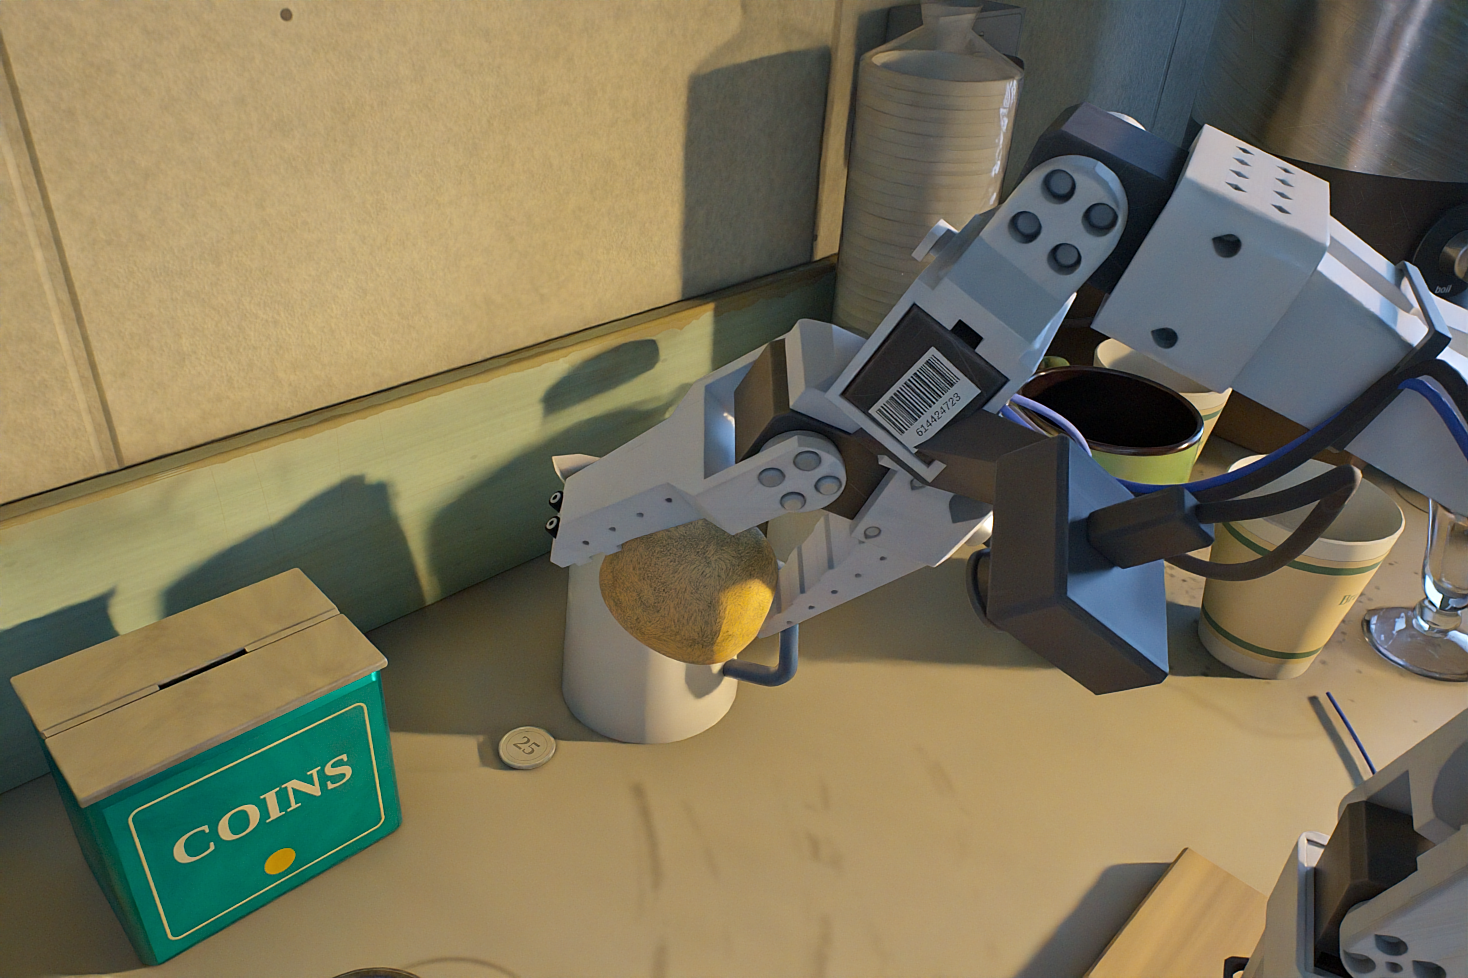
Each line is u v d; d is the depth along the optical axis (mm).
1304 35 685
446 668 524
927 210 566
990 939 416
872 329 608
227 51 399
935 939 415
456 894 419
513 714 501
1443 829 261
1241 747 511
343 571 514
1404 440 204
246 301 444
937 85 534
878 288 595
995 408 226
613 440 603
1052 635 191
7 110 361
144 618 455
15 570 410
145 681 379
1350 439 206
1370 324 199
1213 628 559
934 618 578
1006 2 704
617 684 477
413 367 512
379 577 531
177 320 428
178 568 456
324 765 398
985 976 403
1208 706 533
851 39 620
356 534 510
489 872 428
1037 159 218
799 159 633
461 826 446
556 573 592
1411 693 551
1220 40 755
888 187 567
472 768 472
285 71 416
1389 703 543
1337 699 543
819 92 621
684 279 610
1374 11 655
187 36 388
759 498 265
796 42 592
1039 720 518
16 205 374
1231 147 226
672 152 565
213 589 471
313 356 474
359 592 526
